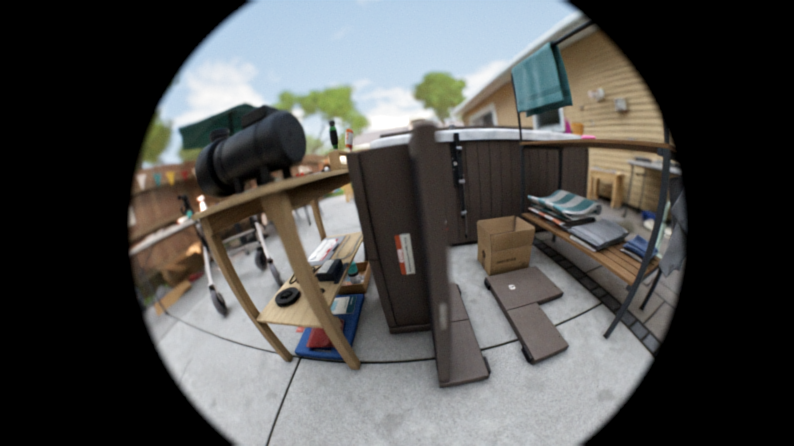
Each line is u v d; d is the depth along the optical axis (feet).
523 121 12.695
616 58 2.642
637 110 3.060
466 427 1.134
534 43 6.127
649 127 2.774
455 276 3.723
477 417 1.213
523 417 1.046
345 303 3.164
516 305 2.478
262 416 1.104
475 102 19.887
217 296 2.872
